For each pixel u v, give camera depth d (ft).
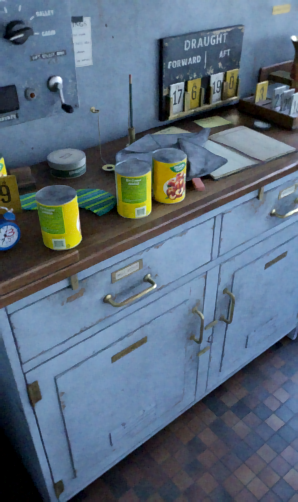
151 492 4.512
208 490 4.531
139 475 4.649
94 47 3.700
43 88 3.169
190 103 4.579
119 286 3.194
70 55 3.183
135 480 4.607
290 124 4.466
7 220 2.745
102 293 3.110
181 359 4.285
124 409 4.033
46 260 2.748
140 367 3.871
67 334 3.076
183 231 3.389
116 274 3.107
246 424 5.126
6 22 2.809
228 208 3.619
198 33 4.269
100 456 4.155
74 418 3.586
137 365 3.824
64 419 3.505
